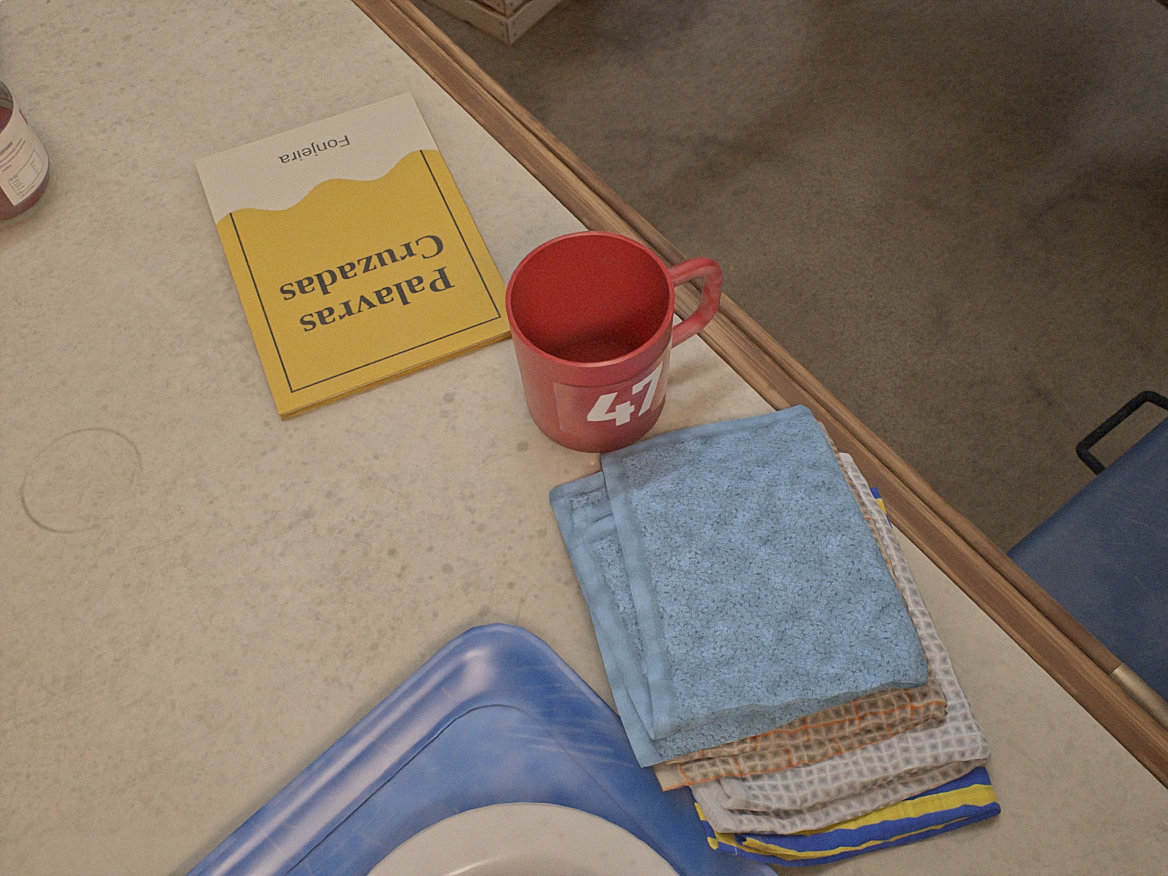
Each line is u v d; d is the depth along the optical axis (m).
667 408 0.615
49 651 0.558
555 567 0.570
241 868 0.491
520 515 0.585
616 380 0.538
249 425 0.619
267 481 0.601
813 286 1.586
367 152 0.709
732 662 0.501
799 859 0.487
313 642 0.555
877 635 0.502
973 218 1.637
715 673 0.498
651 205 1.672
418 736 0.525
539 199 0.693
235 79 0.756
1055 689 0.530
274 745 0.530
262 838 0.495
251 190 0.697
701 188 1.685
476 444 0.608
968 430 1.461
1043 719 0.523
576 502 0.581
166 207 0.701
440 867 0.476
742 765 0.492
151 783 0.523
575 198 0.693
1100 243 1.605
